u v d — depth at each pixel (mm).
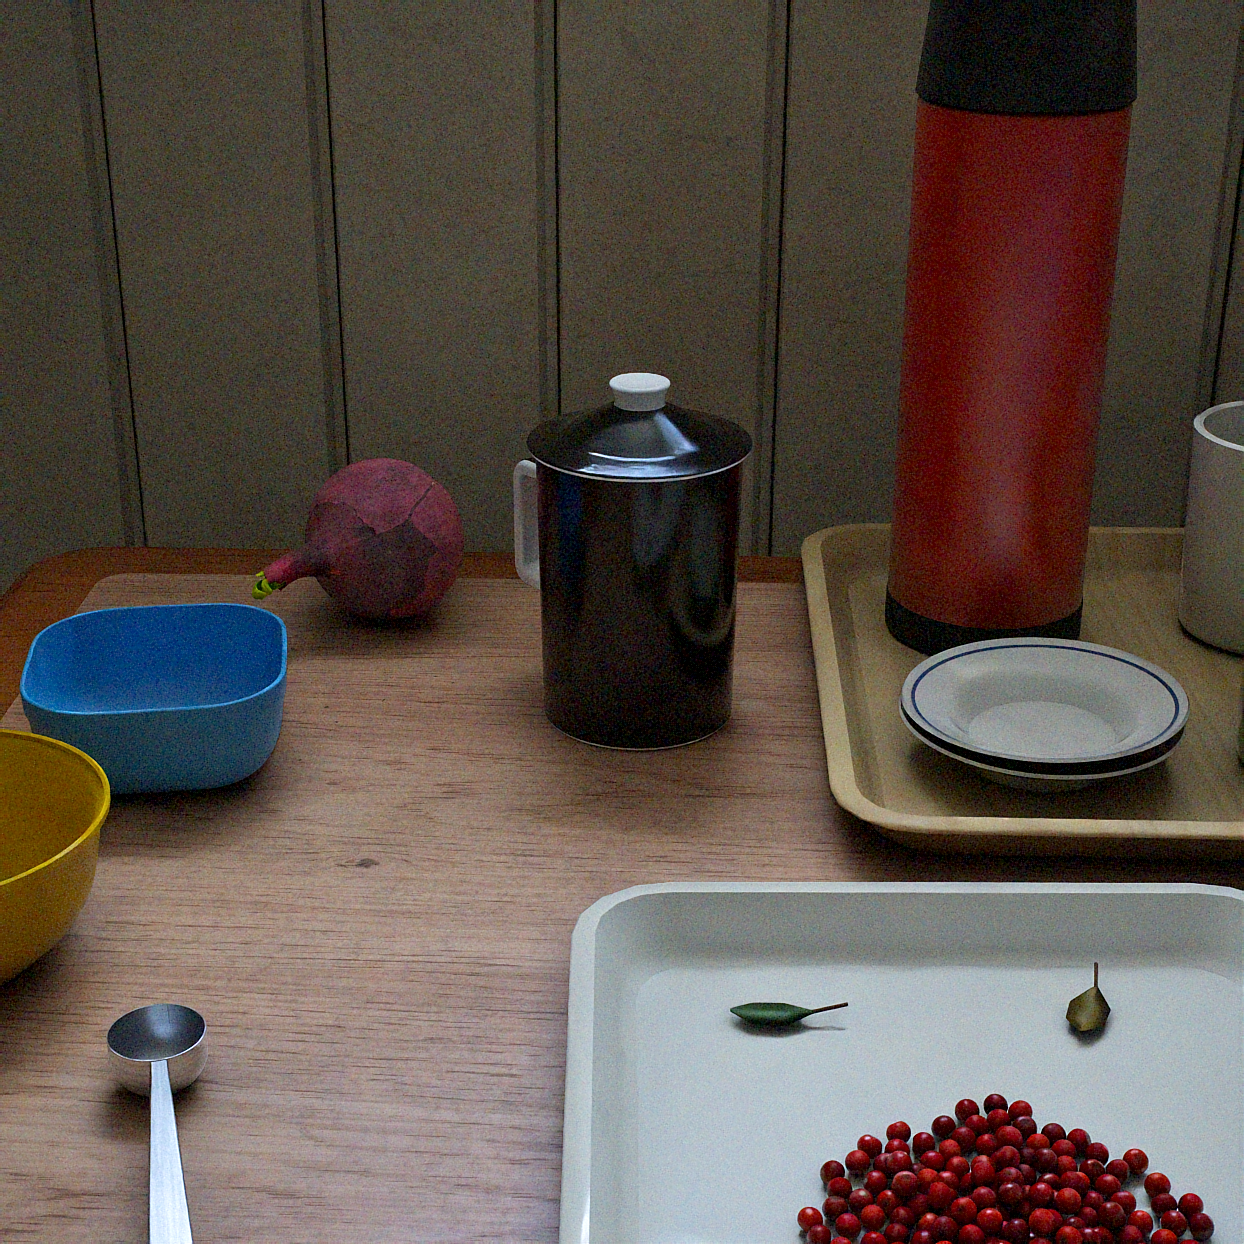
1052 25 784
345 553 902
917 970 677
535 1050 639
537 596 968
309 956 687
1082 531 885
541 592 827
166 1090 589
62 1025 651
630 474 771
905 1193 561
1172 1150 593
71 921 664
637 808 780
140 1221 566
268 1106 613
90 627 834
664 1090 617
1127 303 1091
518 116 1062
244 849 751
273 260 1096
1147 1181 572
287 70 1056
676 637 804
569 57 1049
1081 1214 558
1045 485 859
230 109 1065
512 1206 572
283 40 1050
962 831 723
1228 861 746
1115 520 1141
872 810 734
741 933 683
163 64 1057
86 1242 559
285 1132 602
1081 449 863
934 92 815
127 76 1060
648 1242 556
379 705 861
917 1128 601
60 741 708
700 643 811
